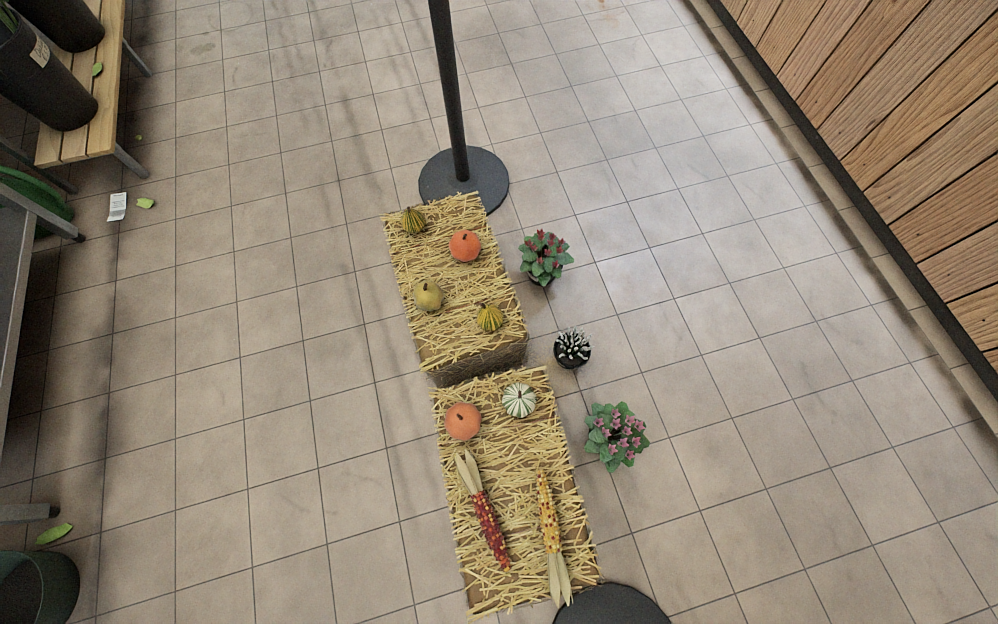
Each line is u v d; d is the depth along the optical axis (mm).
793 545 1144
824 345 1349
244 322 1414
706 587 1112
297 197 1600
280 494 1214
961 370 1312
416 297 1084
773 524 1164
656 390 1306
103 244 1537
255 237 1537
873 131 1358
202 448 1265
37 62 1323
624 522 1172
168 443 1273
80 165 1676
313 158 1668
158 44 1930
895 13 1216
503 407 1044
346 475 1230
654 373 1326
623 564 1135
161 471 1243
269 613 1107
